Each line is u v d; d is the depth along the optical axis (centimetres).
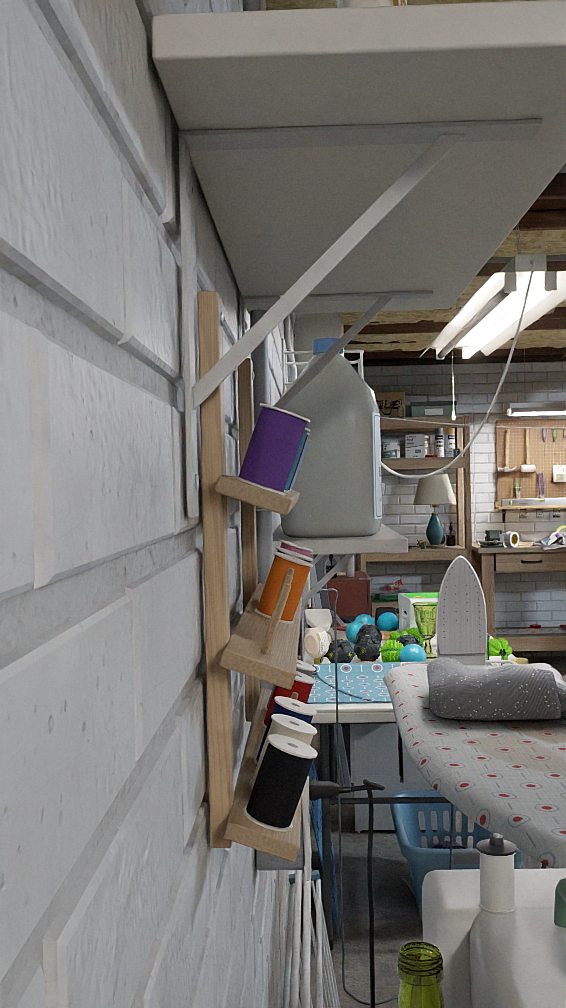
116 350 34.7
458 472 725.8
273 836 52.7
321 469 131.6
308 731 59.1
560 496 732.3
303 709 64.4
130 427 34.8
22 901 20.8
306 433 64.3
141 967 34.3
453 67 40.8
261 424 53.7
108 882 29.3
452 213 63.2
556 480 724.5
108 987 28.9
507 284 222.1
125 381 34.2
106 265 30.9
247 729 89.7
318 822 311.2
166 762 41.0
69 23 27.0
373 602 697.0
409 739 178.7
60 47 27.6
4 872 19.6
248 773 61.9
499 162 53.2
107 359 33.1
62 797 24.2
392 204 48.0
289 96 43.5
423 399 736.4
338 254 48.1
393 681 223.3
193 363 49.0
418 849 288.5
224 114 45.4
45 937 24.0
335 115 45.9
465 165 53.6
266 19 39.2
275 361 186.1
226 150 50.3
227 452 74.5
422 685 219.9
